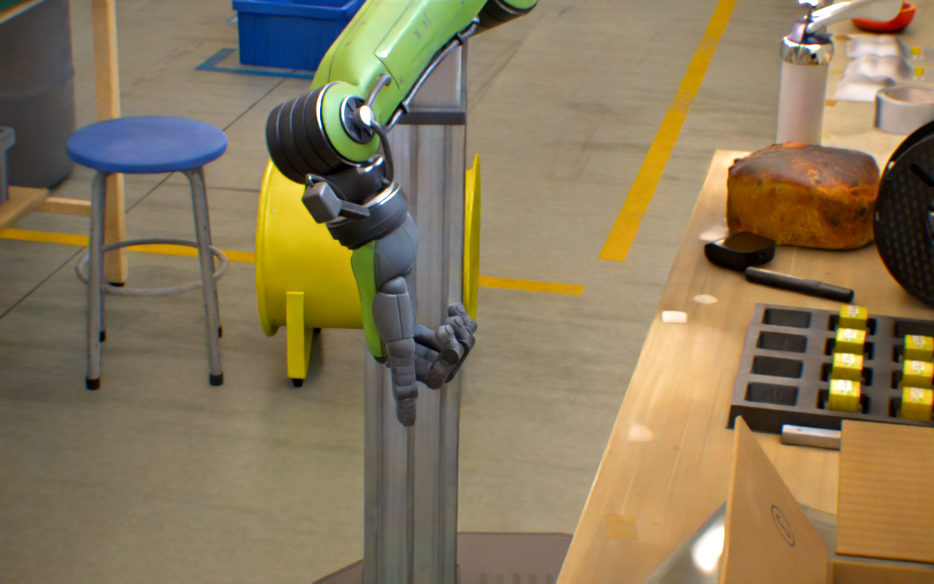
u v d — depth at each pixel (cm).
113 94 403.6
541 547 266.3
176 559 311.6
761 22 654.6
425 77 158.0
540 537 269.0
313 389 373.1
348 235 148.5
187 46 610.1
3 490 332.3
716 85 580.3
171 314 406.5
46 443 349.3
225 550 314.6
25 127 465.5
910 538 126.8
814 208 217.0
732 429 174.8
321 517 325.6
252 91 564.2
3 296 413.9
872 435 132.0
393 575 229.8
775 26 649.8
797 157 218.9
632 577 150.1
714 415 177.6
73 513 325.2
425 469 224.8
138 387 372.3
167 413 361.9
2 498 329.6
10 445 348.2
